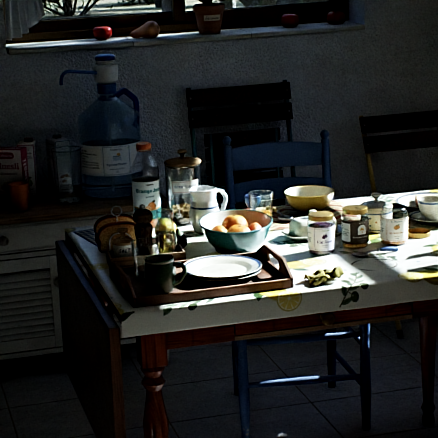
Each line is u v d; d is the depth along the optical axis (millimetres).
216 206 3751
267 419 4374
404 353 4934
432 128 5435
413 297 3264
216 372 4815
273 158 4436
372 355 4923
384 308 3314
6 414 4517
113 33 5168
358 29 5227
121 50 5016
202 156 5201
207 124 5112
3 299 4698
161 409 3219
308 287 3217
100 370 3265
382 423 4305
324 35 5218
